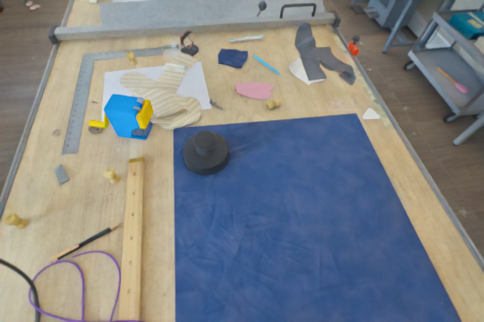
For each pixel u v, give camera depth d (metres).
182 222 0.576
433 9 2.390
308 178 0.647
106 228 0.561
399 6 2.374
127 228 0.565
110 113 0.629
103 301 0.496
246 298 0.500
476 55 1.667
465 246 0.577
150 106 0.664
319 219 0.591
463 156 1.803
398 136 0.739
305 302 0.500
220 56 0.902
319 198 0.619
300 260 0.541
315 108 0.786
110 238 0.560
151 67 0.860
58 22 2.492
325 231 0.576
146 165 0.660
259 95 0.805
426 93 2.134
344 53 0.937
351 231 0.578
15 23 2.460
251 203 0.606
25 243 0.548
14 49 2.255
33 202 0.597
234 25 0.957
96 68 0.849
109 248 0.548
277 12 0.993
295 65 0.882
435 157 1.791
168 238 0.564
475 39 1.772
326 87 0.838
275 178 0.644
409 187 0.652
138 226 0.568
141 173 0.639
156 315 0.487
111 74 0.835
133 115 0.622
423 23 2.490
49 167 0.647
